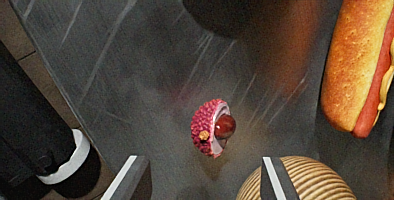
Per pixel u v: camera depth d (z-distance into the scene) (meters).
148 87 0.188
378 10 0.201
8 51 0.811
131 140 0.196
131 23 0.170
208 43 0.196
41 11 0.147
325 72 0.240
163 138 0.206
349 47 0.216
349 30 0.215
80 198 1.165
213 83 0.208
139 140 0.198
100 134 0.185
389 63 0.215
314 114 0.266
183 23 0.184
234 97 0.220
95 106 0.178
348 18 0.215
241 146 0.240
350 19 0.214
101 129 0.184
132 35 0.173
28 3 0.143
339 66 0.224
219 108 0.192
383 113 0.322
